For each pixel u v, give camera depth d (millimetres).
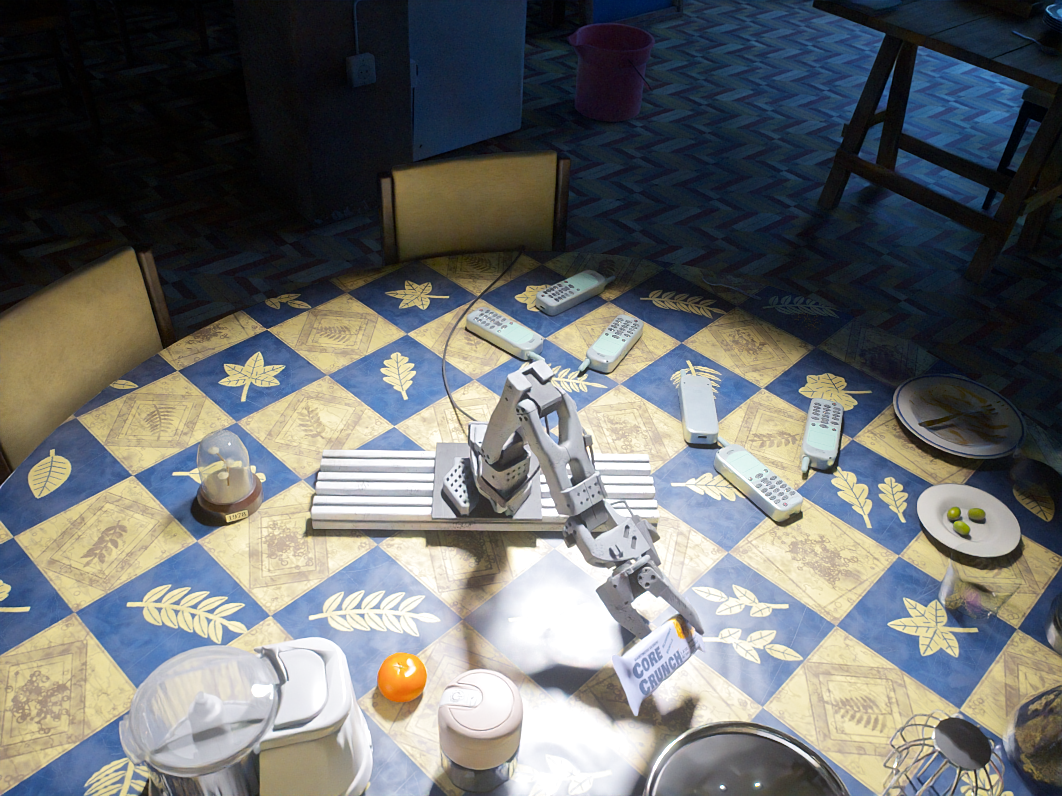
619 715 1020
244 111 3835
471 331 1523
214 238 3103
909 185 3226
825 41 4821
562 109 4018
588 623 1109
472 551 1182
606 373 1465
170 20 4547
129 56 4074
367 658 1057
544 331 1539
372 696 1022
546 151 1669
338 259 3049
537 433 988
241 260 3013
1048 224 3483
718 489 1287
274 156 3211
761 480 1270
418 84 3324
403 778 954
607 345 1481
